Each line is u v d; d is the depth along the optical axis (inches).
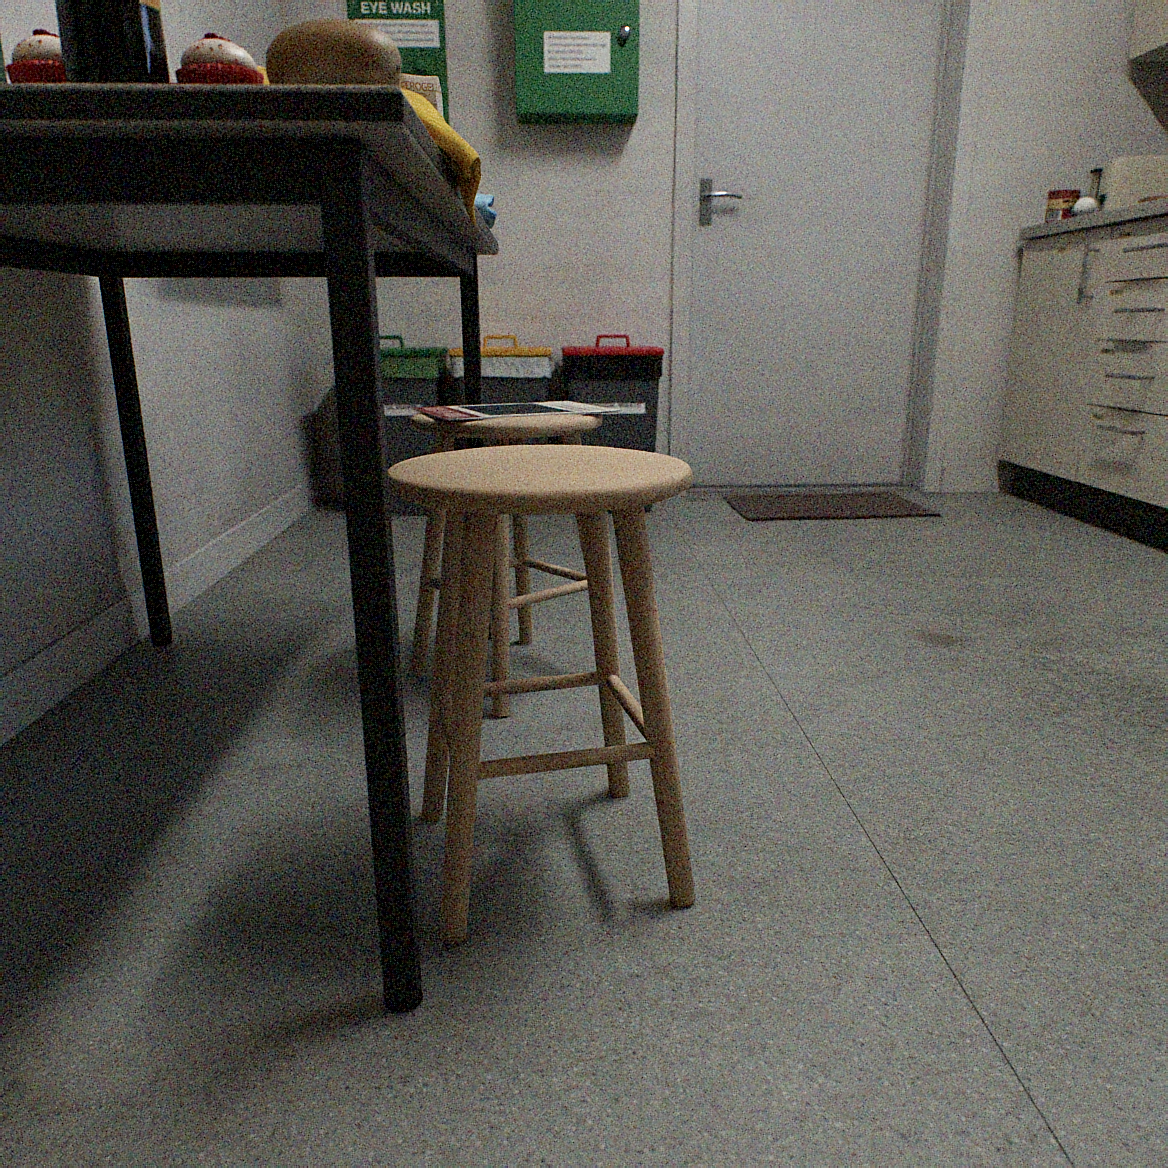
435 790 43.76
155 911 37.73
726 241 126.70
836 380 132.58
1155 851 41.71
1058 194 113.57
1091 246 105.46
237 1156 26.56
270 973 34.08
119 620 67.08
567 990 33.14
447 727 38.29
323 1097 28.58
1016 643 68.94
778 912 37.49
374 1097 28.58
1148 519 99.88
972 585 84.29
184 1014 32.06
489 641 69.87
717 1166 26.18
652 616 35.38
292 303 114.89
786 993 32.95
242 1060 30.04
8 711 53.34
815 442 134.97
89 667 62.66
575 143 116.80
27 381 56.60
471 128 115.83
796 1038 30.87
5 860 41.39
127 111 22.71
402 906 30.93
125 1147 26.87
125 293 69.82
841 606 78.18
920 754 51.21
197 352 83.83
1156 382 94.47
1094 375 105.25
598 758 35.91
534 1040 30.83
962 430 129.09
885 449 135.68
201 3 86.10
